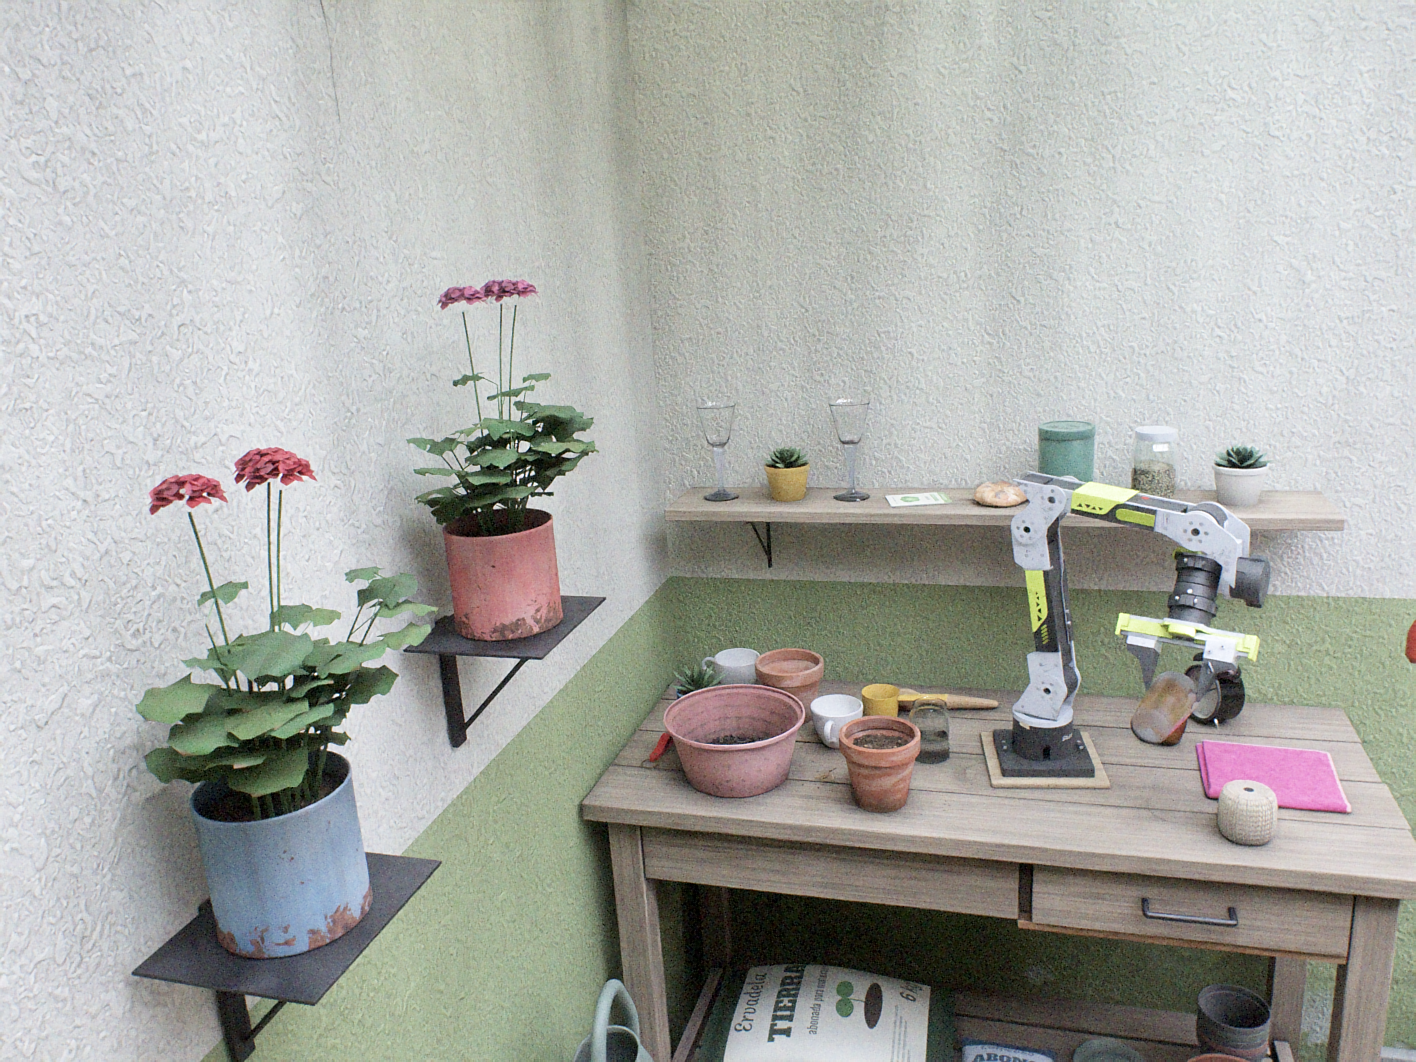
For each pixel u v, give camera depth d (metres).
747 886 1.805
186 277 0.974
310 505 1.146
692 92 1.983
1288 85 1.725
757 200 2.004
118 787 0.911
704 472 2.179
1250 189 1.779
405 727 1.326
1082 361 1.925
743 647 2.262
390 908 0.974
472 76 1.452
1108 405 1.933
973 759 1.863
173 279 0.960
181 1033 0.983
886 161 1.923
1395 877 1.475
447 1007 1.432
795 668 2.082
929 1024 2.075
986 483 1.941
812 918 2.396
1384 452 1.831
